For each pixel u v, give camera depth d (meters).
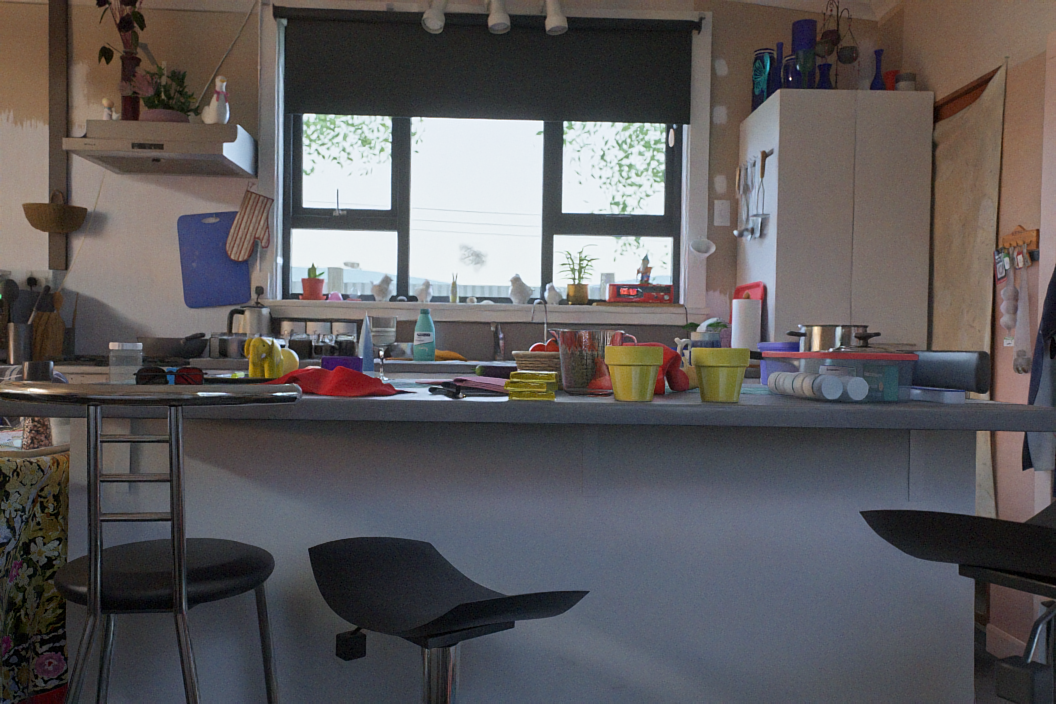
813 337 2.155
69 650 1.818
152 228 4.040
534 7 4.073
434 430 1.839
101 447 1.373
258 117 4.026
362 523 1.836
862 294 3.576
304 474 1.831
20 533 1.799
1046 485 2.806
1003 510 3.067
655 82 4.083
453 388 1.742
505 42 4.063
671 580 1.858
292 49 4.029
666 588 1.858
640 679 1.858
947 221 3.485
